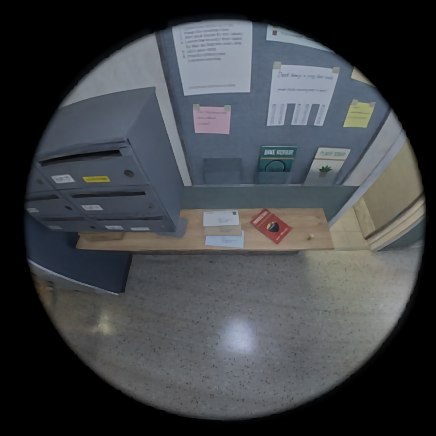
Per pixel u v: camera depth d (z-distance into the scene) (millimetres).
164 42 394
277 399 1200
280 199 1033
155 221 706
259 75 479
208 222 1060
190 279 1750
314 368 1311
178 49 414
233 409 1172
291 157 736
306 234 1011
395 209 1453
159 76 487
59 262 953
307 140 672
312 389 1215
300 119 595
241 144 698
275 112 577
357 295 1605
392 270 1704
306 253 1857
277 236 1001
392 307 1503
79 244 1010
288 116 588
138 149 443
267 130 641
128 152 411
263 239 1002
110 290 1455
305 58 425
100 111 444
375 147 686
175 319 1562
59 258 955
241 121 613
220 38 392
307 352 1385
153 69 467
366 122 576
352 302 1575
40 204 593
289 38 379
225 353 1413
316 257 1830
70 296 1652
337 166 764
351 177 857
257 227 1033
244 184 898
